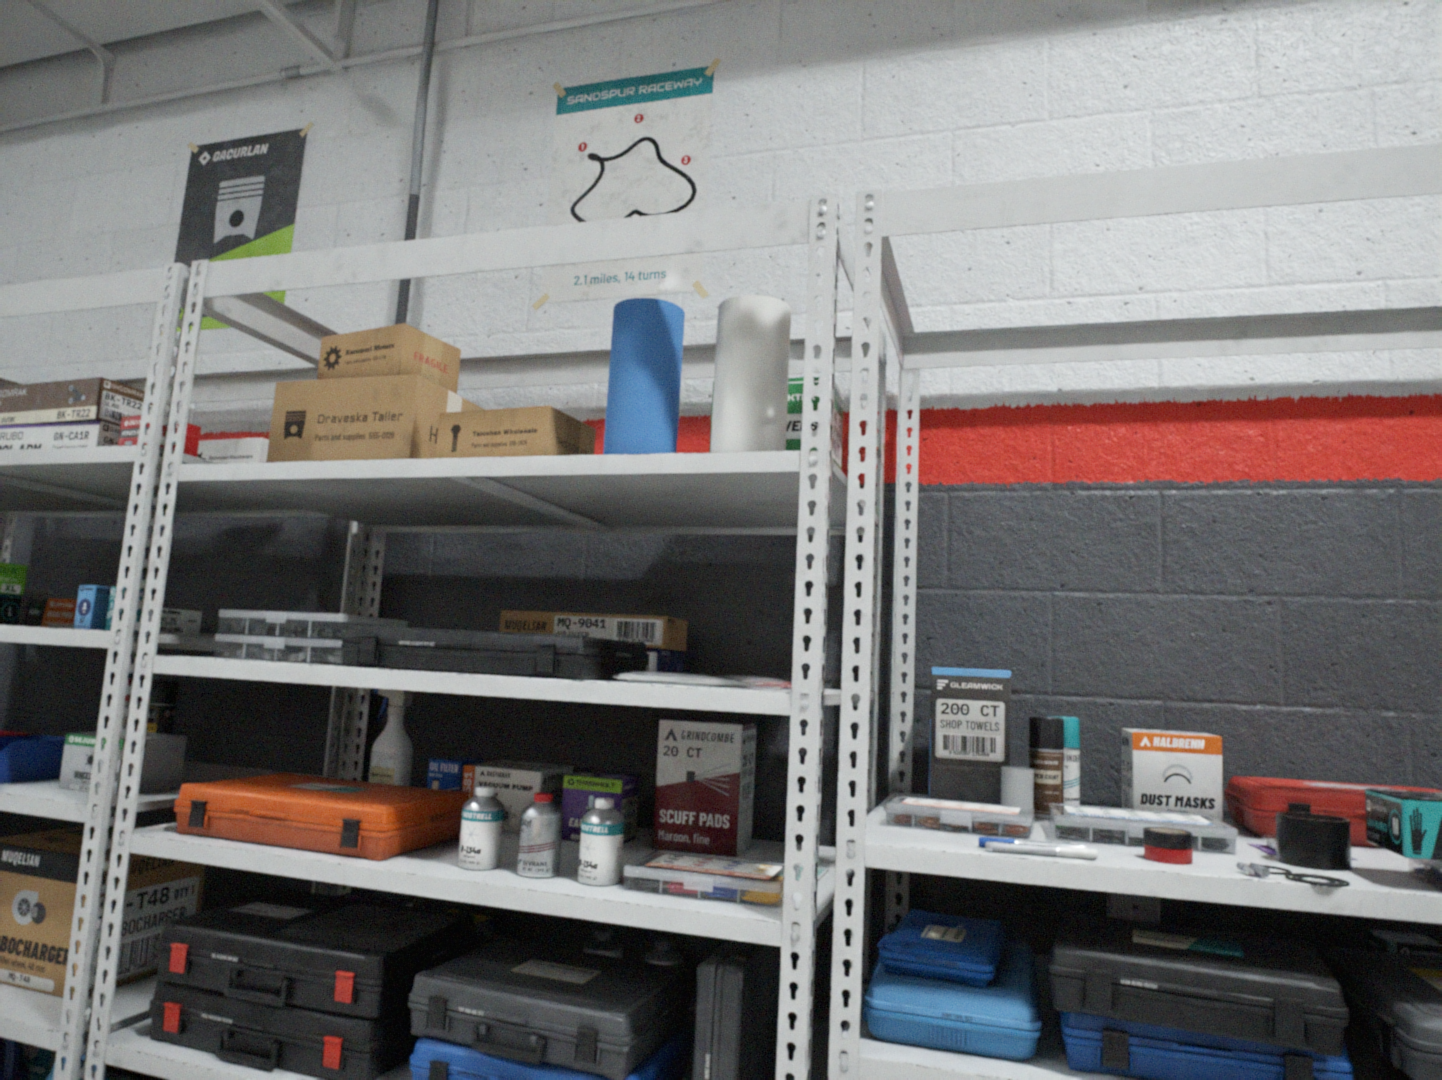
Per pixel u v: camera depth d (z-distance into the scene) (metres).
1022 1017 1.204
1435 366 1.730
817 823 1.285
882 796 1.901
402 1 2.606
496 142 2.434
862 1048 1.231
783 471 1.358
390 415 1.759
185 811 1.615
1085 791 1.794
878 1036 1.257
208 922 1.606
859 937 1.227
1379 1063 1.243
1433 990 1.115
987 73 2.075
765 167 2.197
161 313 1.761
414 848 1.584
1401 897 1.063
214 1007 1.543
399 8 2.605
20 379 2.818
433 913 1.750
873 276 1.362
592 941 1.819
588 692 1.393
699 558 2.094
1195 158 1.916
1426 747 1.643
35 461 1.802
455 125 2.482
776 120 2.208
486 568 2.246
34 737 1.968
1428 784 1.633
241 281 1.717
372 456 1.756
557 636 1.470
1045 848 1.206
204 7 2.678
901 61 2.139
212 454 2.157
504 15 2.493
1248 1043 1.131
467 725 2.196
